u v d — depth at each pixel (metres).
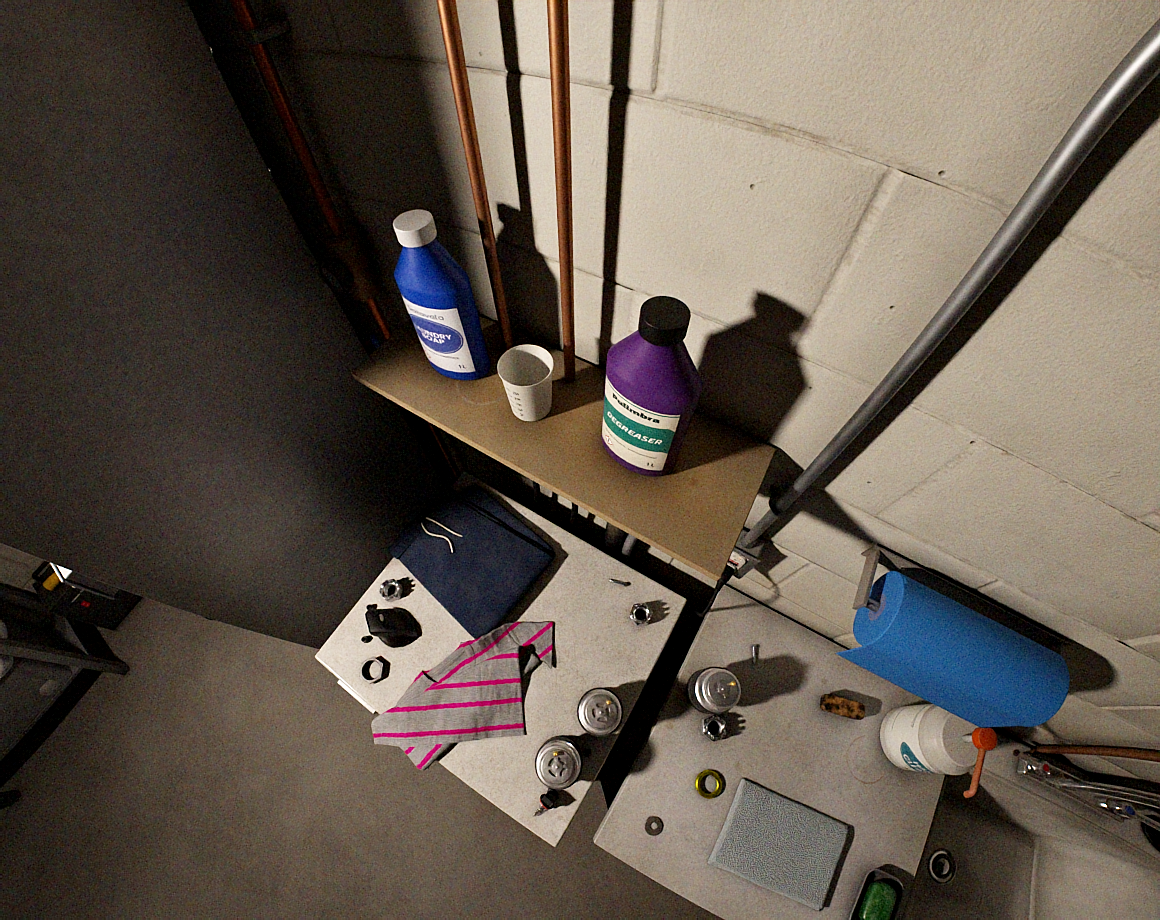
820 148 0.303
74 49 0.347
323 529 1.058
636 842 0.747
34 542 0.499
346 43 0.439
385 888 1.298
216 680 1.658
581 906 1.277
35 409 0.454
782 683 0.890
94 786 1.395
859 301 0.374
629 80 0.337
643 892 1.296
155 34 0.395
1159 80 0.173
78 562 0.566
